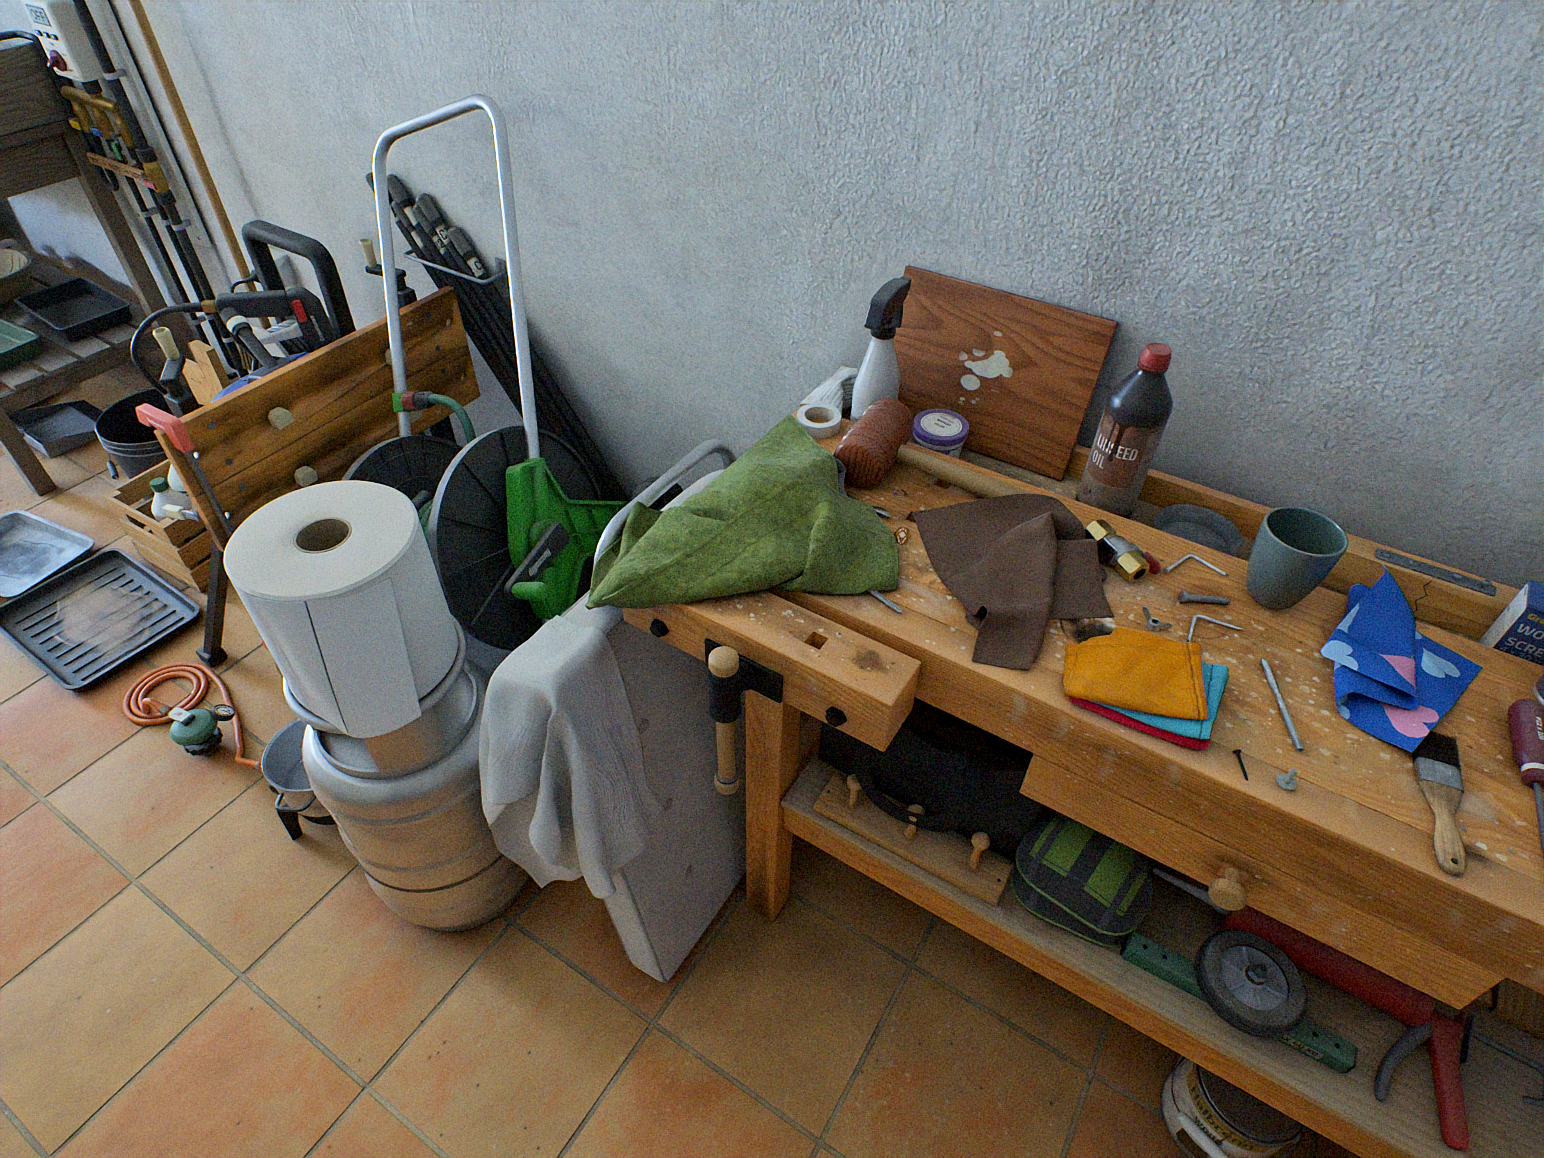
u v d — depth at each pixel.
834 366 1.433
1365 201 0.932
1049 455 1.245
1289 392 1.086
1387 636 0.964
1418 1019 1.090
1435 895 0.785
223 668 2.038
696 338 1.564
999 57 1.040
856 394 1.249
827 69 1.161
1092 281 1.135
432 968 1.552
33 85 2.113
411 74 1.568
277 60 1.740
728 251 1.416
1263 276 1.026
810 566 0.994
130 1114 1.383
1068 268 1.140
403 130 1.507
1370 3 0.842
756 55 1.203
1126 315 1.138
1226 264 1.039
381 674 1.133
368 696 1.138
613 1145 1.361
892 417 1.161
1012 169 1.105
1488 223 0.890
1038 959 1.236
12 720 1.924
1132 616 0.999
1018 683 0.926
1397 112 0.879
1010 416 1.253
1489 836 0.804
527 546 1.453
